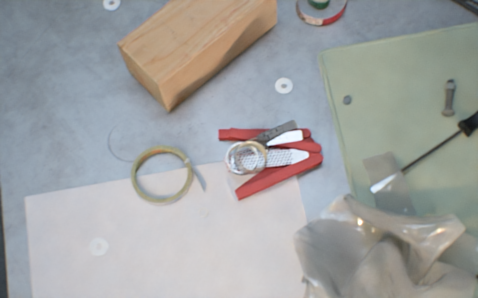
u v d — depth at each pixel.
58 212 0.915
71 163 0.939
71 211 0.915
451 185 0.913
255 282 0.879
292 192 0.916
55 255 0.897
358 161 0.927
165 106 0.941
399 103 0.953
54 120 0.960
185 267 0.887
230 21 0.902
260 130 0.937
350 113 0.950
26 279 0.888
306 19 0.991
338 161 0.930
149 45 0.895
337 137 0.939
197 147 0.942
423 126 0.941
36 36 1.004
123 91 0.972
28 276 0.890
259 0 0.911
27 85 0.979
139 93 0.970
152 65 0.884
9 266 0.894
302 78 0.972
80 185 0.928
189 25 0.902
